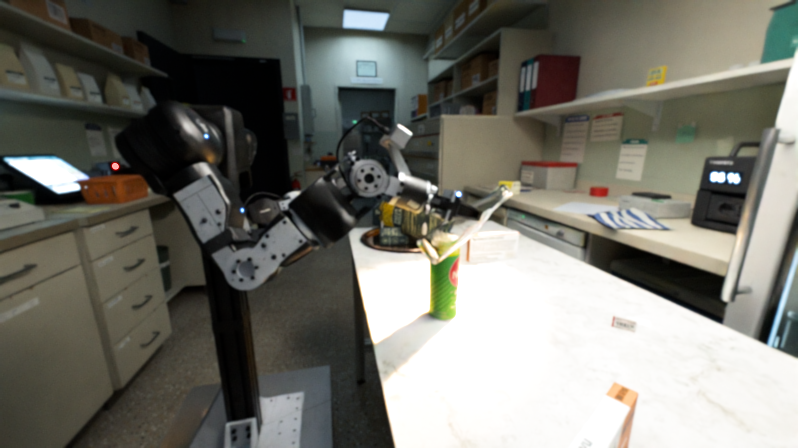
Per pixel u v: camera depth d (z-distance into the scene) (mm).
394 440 411
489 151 2314
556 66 1972
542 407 460
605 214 1164
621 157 1749
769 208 662
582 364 550
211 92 4610
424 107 4765
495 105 2413
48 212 1362
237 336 699
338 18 4379
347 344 1927
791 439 414
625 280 1151
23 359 1038
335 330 2074
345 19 4324
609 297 794
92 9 2225
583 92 1993
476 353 579
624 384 505
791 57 944
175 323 2170
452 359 563
